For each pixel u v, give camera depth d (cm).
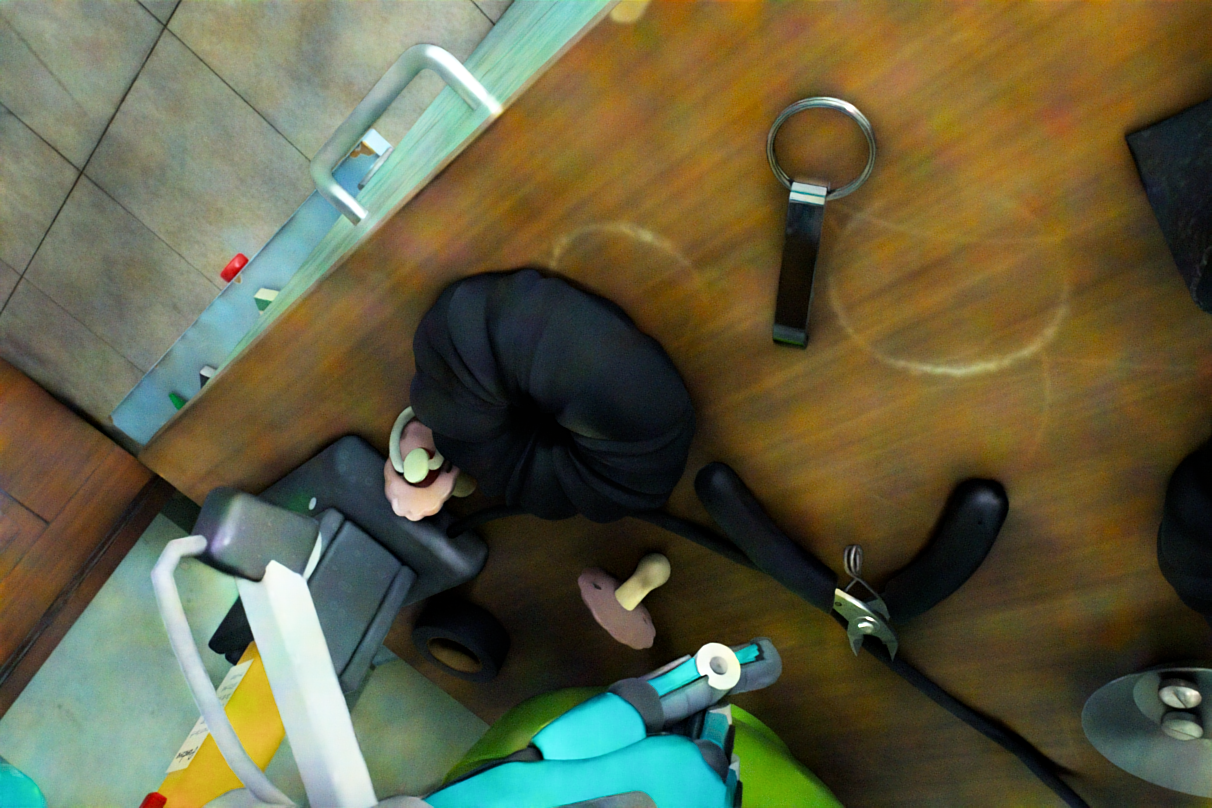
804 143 28.8
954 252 29.5
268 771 218.5
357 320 41.2
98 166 166.1
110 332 199.5
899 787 52.0
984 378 32.3
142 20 141.2
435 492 42.8
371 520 47.4
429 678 63.0
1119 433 31.9
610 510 38.7
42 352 214.2
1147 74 24.4
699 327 35.0
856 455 36.6
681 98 29.2
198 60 142.7
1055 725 43.7
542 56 38.1
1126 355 29.9
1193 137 23.4
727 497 38.5
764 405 36.5
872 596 41.0
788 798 45.1
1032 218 27.9
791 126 28.6
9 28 151.3
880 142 28.0
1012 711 44.1
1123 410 31.3
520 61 43.8
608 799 20.4
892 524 38.5
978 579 38.9
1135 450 32.1
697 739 22.9
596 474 37.4
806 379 34.9
